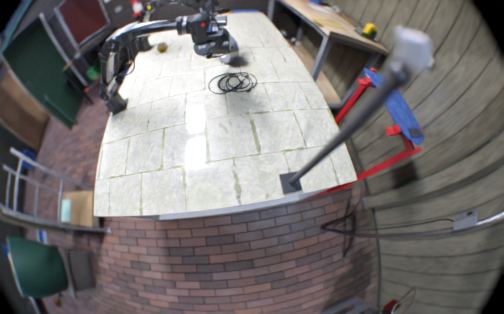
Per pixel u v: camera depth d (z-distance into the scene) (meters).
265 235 1.057
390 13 0.402
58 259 0.446
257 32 0.804
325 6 0.866
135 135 0.511
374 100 0.116
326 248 1.015
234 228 1.069
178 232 1.040
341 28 0.606
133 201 0.424
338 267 0.950
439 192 0.433
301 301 0.858
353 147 1.353
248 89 0.577
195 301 0.845
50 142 1.303
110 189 0.432
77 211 0.815
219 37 0.330
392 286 0.663
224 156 0.487
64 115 1.128
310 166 0.299
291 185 0.447
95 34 0.930
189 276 0.922
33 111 0.888
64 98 1.111
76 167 1.174
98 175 0.447
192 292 0.874
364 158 1.192
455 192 0.301
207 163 0.477
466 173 0.203
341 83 1.296
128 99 0.583
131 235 0.996
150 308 0.767
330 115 0.561
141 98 0.580
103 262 0.860
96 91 1.639
